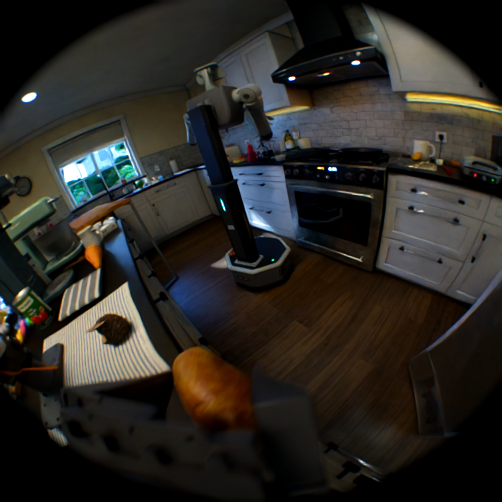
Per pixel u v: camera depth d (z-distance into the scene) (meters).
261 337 1.114
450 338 0.409
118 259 0.502
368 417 0.517
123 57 0.817
